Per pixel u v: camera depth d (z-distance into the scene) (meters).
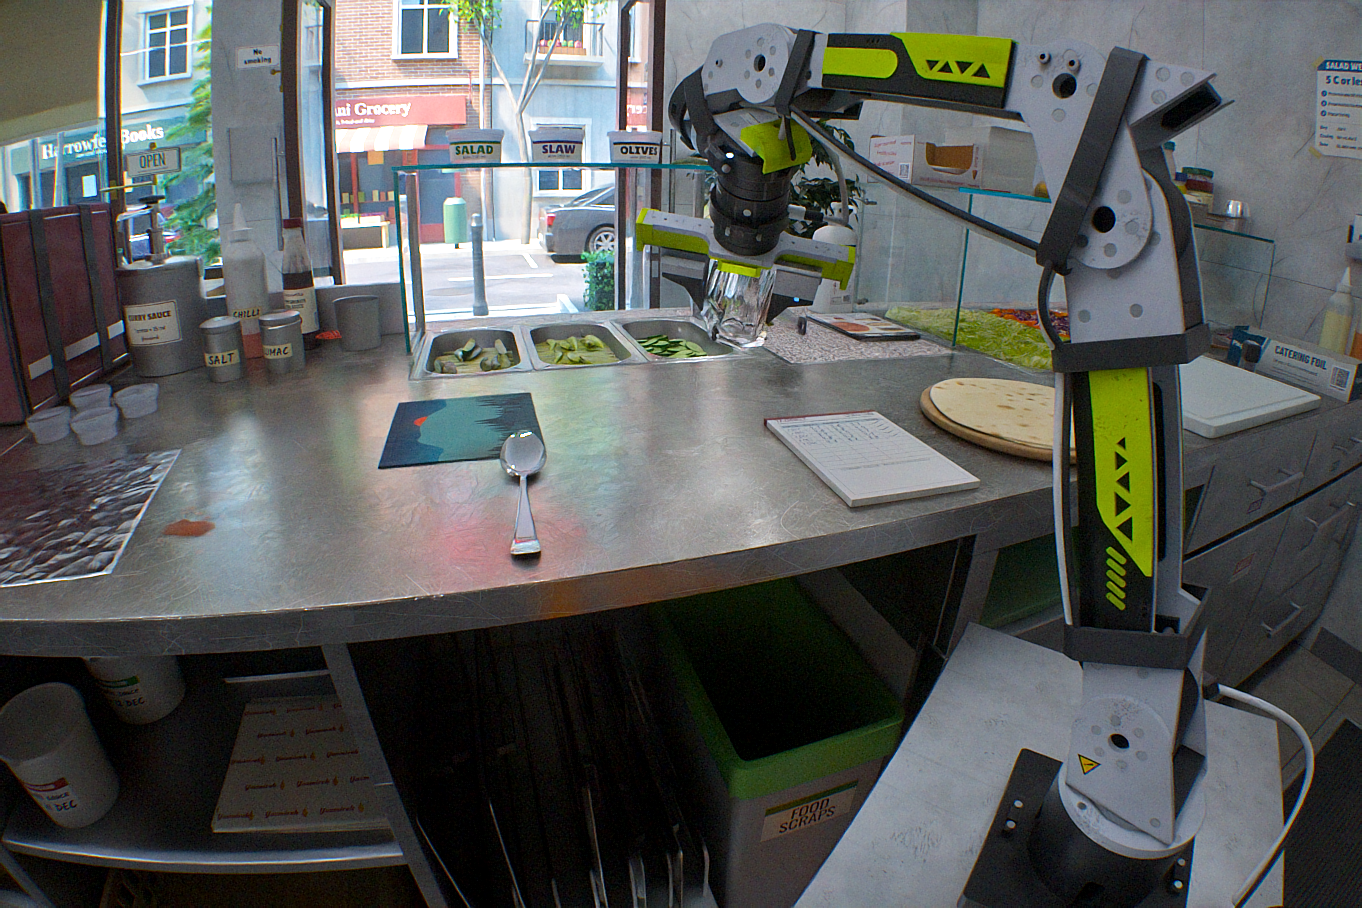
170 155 2.159
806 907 0.310
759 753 1.111
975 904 0.291
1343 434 0.984
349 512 0.509
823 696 0.876
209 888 0.607
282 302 1.048
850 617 0.839
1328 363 0.959
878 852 0.344
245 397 0.779
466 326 1.208
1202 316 0.258
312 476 0.568
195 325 0.894
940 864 0.332
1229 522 0.835
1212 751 0.382
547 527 0.507
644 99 2.423
